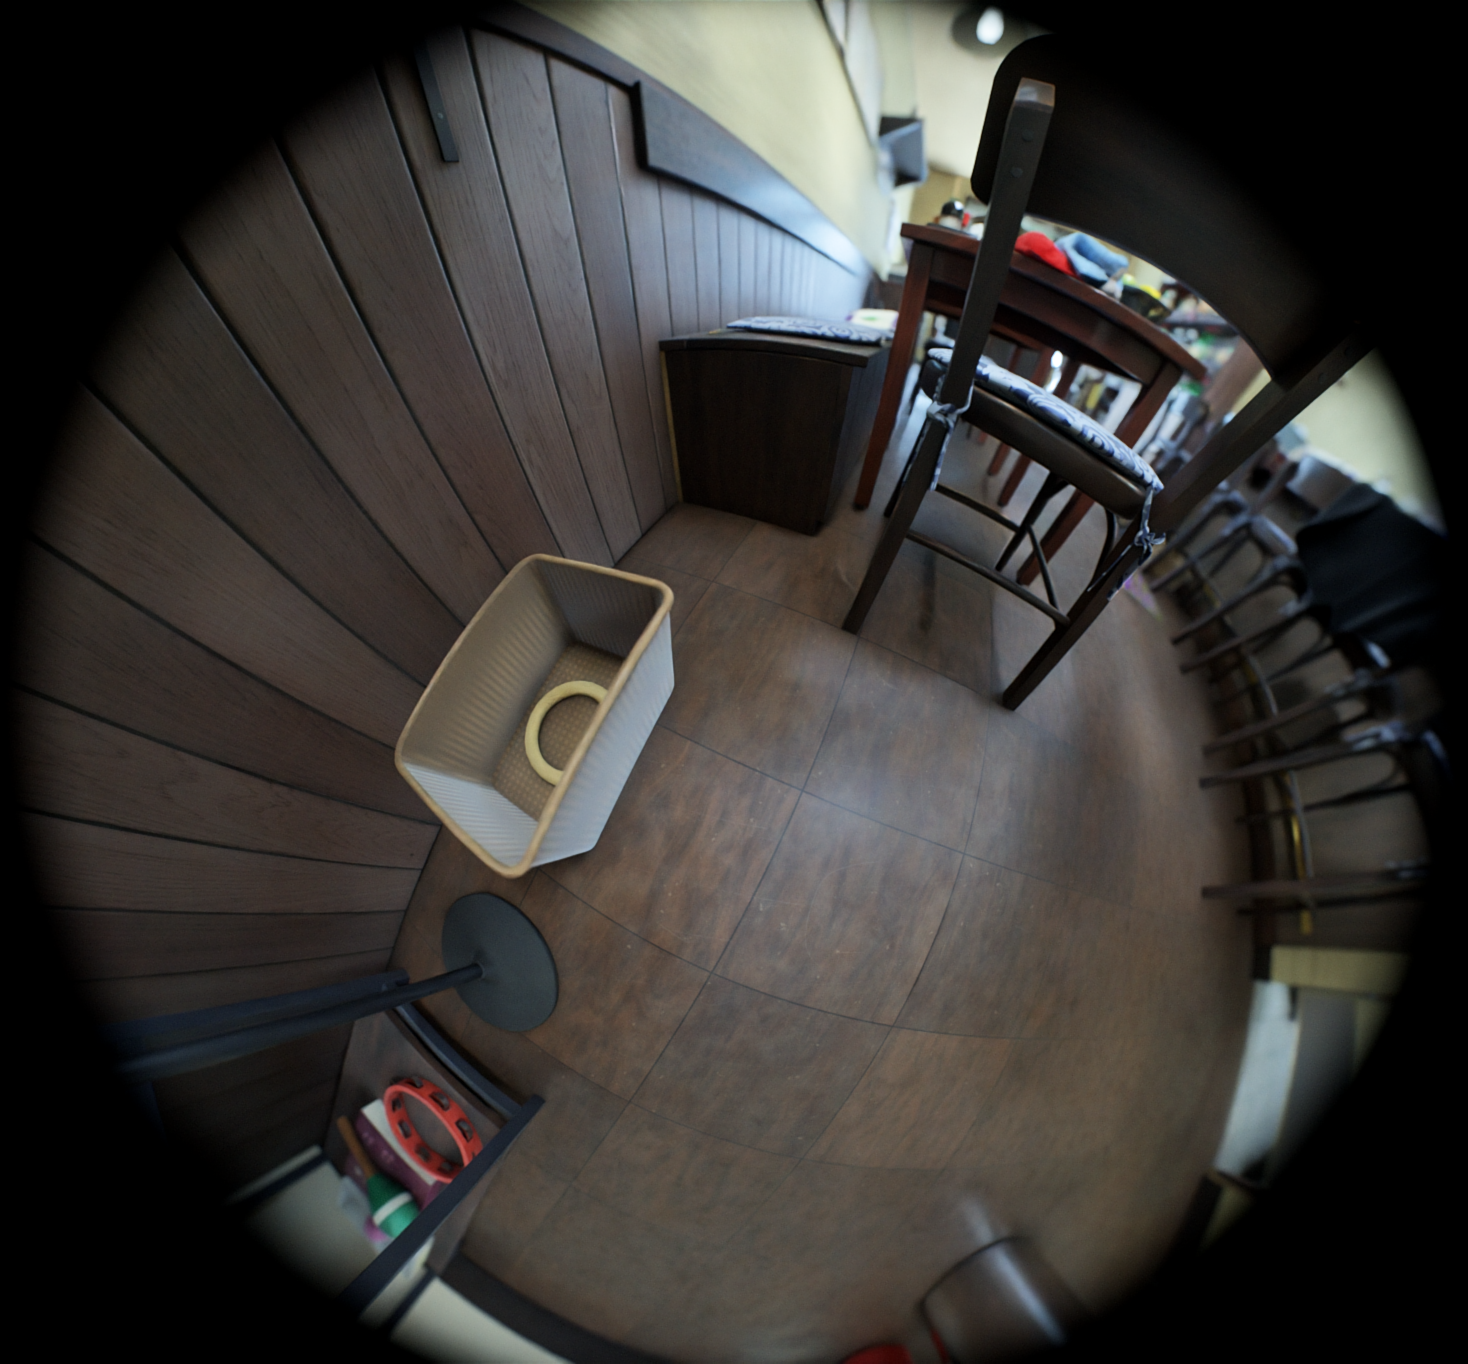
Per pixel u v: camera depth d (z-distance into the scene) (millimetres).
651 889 417
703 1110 244
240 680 98
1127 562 226
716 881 423
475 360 193
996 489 938
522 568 422
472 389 216
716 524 738
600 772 370
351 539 182
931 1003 312
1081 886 353
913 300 274
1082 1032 205
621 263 225
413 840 372
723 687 552
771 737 515
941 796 463
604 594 436
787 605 625
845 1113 229
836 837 446
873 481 683
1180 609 747
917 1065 259
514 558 430
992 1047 247
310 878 177
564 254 161
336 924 205
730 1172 175
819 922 392
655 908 404
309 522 129
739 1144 208
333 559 170
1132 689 537
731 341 377
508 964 326
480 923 353
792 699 542
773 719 527
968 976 323
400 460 192
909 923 379
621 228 172
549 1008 308
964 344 170
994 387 219
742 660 574
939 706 531
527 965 334
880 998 328
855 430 607
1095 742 480
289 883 144
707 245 289
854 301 1074
